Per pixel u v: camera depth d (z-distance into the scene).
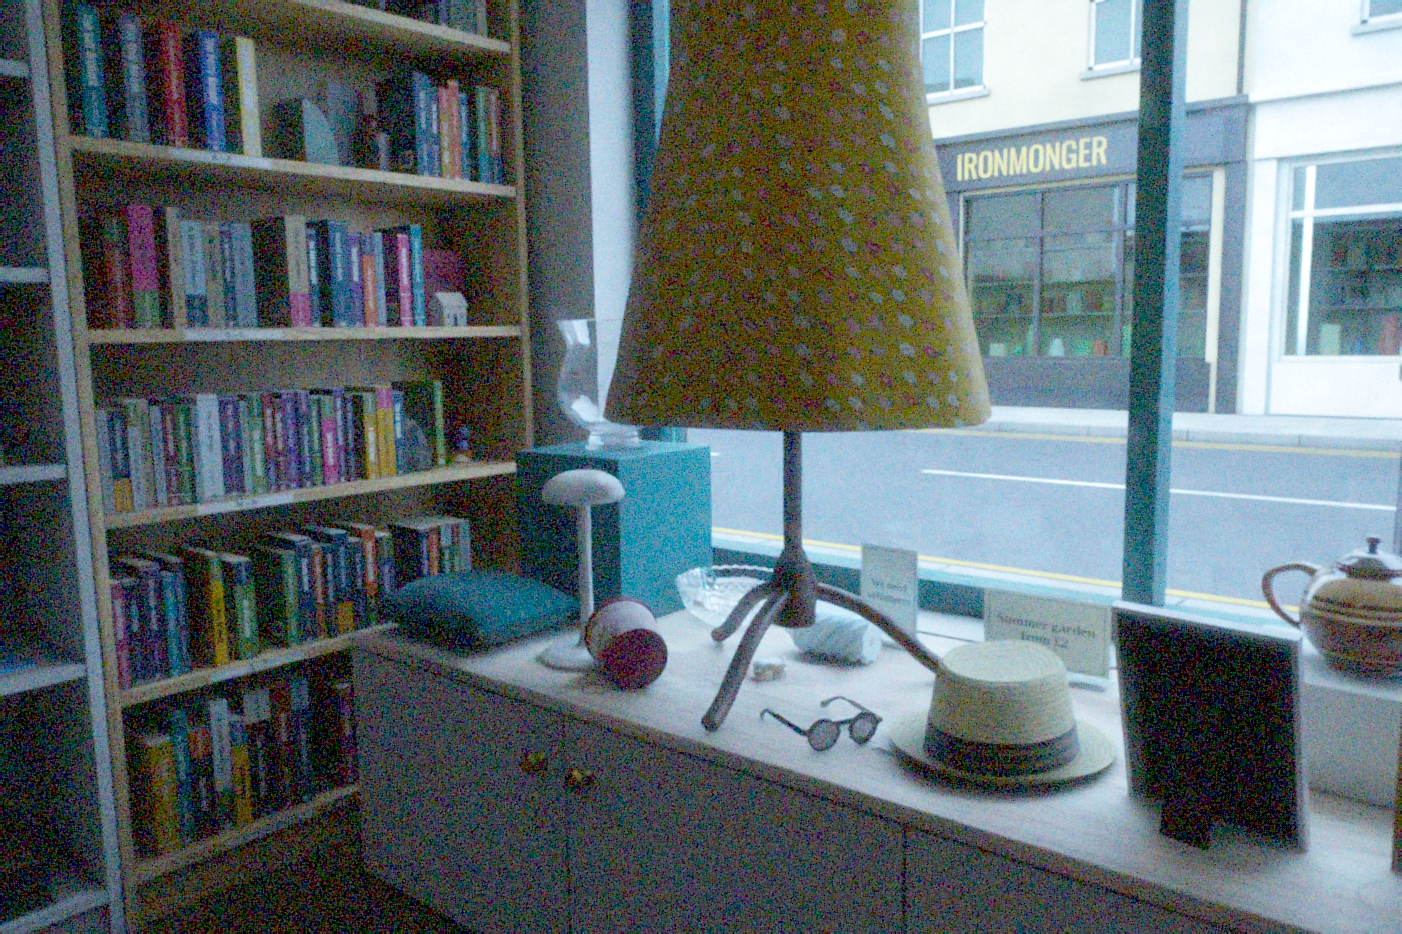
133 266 1.696
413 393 2.260
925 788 1.198
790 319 1.279
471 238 2.358
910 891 1.166
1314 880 0.987
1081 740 1.322
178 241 1.749
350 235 1.987
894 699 1.487
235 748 1.881
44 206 1.557
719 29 1.358
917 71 1.372
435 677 1.707
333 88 2.051
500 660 1.694
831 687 1.541
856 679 1.574
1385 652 1.160
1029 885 1.073
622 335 1.475
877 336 1.283
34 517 1.726
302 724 1.981
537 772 1.565
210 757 1.855
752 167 1.322
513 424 2.334
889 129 1.310
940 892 1.141
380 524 2.349
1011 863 1.083
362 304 2.016
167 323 1.772
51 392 1.618
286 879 1.915
